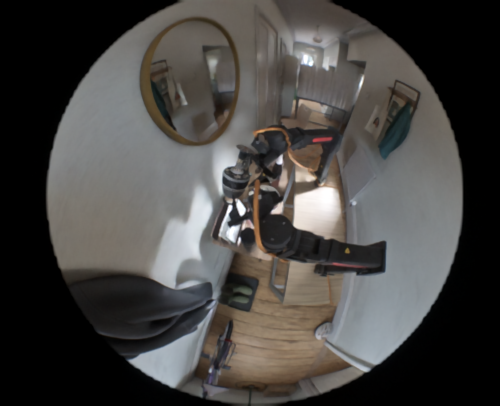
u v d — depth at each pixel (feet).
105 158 0.400
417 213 1.284
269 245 0.746
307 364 1.502
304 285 1.731
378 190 3.202
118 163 0.522
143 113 0.580
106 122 0.308
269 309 3.385
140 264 0.789
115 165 0.500
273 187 2.898
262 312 3.327
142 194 0.812
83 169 0.233
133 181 0.696
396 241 1.870
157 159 0.896
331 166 6.958
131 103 0.432
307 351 2.044
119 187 0.571
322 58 9.498
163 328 0.526
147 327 0.380
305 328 2.787
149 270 0.901
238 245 2.204
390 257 1.896
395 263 1.609
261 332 2.840
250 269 4.236
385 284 1.611
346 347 1.133
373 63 1.601
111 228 0.510
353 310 2.224
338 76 4.776
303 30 3.848
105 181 0.438
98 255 0.342
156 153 0.865
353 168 4.819
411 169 1.584
